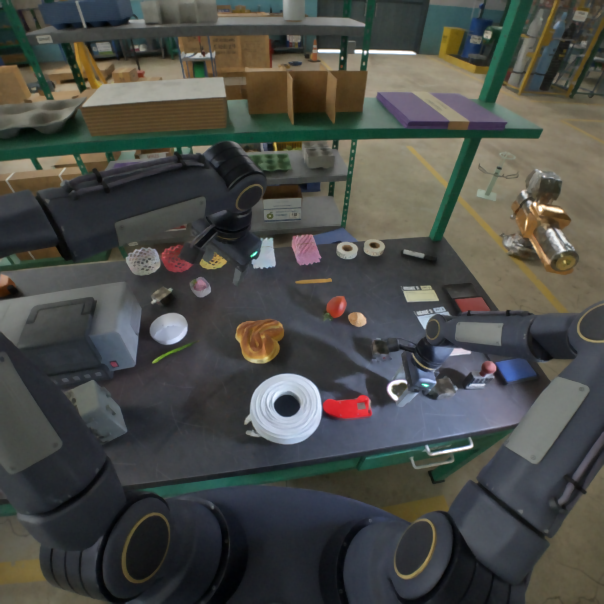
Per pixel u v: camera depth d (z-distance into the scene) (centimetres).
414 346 74.8
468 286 109.2
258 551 48.4
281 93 72.3
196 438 73.2
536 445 32.1
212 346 90.7
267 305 101.7
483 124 71.3
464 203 316.8
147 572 32.7
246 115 74.0
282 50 880.6
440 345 62.9
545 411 33.6
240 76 664.8
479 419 77.3
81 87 198.3
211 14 161.4
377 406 79.4
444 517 34.6
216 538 43.7
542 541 29.3
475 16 874.1
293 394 77.1
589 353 33.5
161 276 109.9
